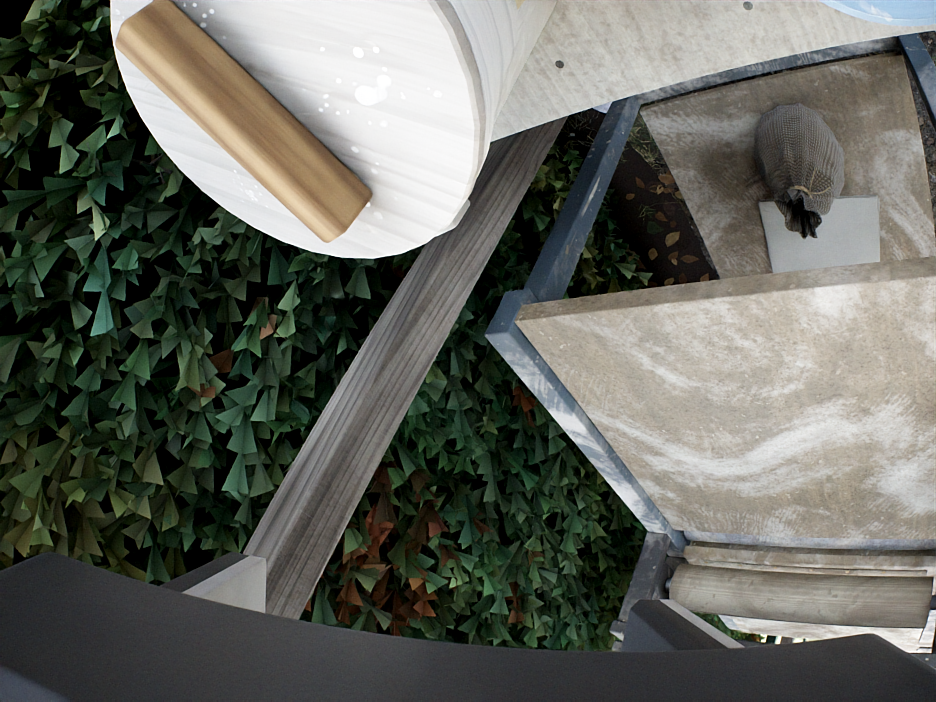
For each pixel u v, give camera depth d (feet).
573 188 3.005
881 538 2.559
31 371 1.771
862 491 2.303
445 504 3.411
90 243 1.879
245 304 3.114
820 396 1.952
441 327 2.275
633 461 2.939
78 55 1.804
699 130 3.403
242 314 3.154
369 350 2.163
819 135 2.728
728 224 3.894
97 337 1.965
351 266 2.785
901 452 1.970
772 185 2.880
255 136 0.930
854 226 3.333
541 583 3.879
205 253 2.212
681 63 1.402
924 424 1.786
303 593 1.739
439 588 3.327
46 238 1.714
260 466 2.440
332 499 1.859
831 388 1.892
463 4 0.771
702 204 3.863
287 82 0.930
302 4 0.778
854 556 2.801
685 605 3.175
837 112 2.818
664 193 4.741
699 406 2.329
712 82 3.141
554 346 2.412
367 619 2.878
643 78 1.493
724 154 3.458
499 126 1.847
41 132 2.162
